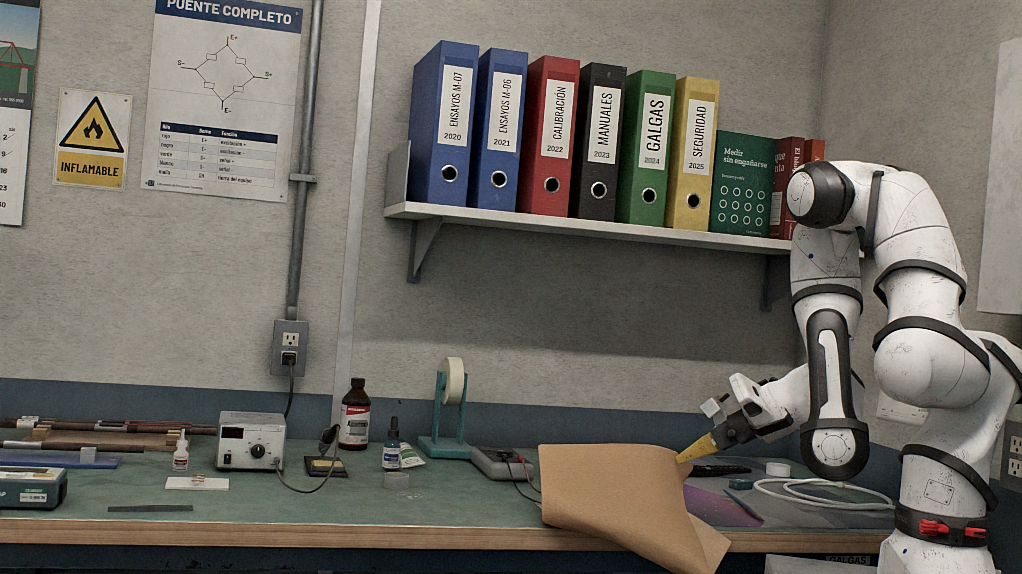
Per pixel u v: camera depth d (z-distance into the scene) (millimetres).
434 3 2228
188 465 1815
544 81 1988
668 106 2059
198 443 2028
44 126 2030
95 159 2053
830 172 1501
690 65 2391
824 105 2459
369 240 2206
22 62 2007
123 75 2066
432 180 1936
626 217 2058
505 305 2290
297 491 1681
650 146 2050
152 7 2076
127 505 1502
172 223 2099
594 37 2327
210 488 1643
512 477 1856
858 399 1586
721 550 1638
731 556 1710
